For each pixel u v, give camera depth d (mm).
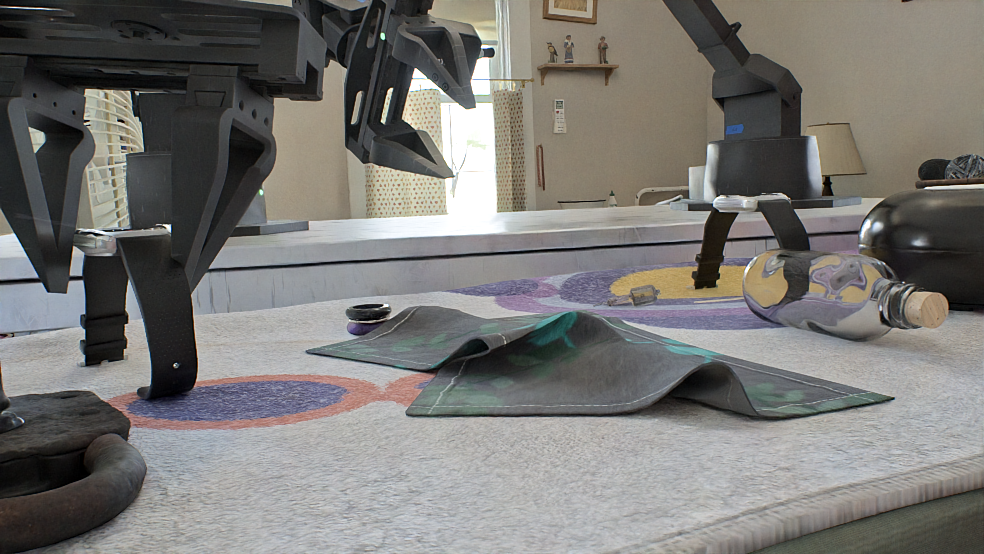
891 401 268
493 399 284
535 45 4047
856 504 186
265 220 815
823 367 319
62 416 240
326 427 262
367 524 184
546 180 4133
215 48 307
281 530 183
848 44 3411
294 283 610
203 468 228
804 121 3692
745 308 467
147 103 771
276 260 603
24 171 311
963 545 196
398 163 615
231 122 304
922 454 215
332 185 3773
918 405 261
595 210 1074
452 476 213
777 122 917
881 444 224
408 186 3832
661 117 4323
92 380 345
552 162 4135
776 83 896
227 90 304
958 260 408
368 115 630
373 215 3801
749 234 701
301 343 410
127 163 768
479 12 3986
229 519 191
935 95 3024
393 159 617
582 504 189
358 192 3796
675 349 356
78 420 234
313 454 236
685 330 406
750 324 416
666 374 281
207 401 302
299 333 438
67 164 338
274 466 227
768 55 3899
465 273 642
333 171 3768
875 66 3282
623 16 4194
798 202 868
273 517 191
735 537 169
